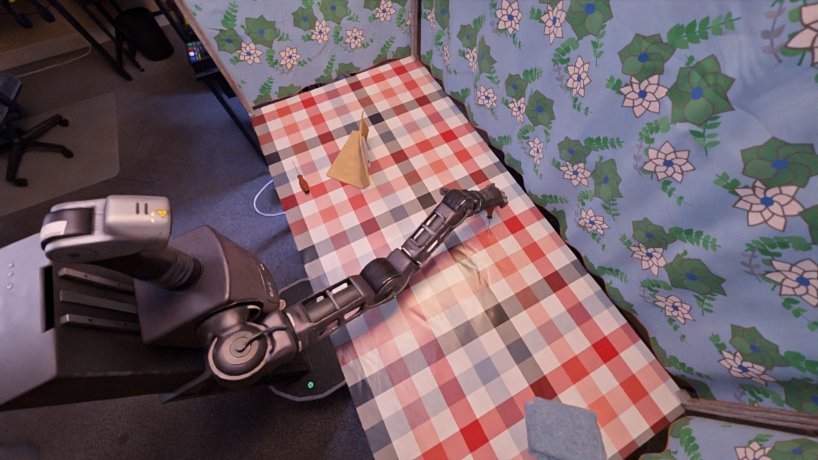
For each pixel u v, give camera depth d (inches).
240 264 23.12
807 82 14.20
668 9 17.68
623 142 24.52
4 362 14.58
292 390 47.70
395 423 27.60
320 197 38.42
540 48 28.04
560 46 25.53
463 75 41.74
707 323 24.28
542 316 31.69
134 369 18.66
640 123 22.58
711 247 20.95
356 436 52.88
